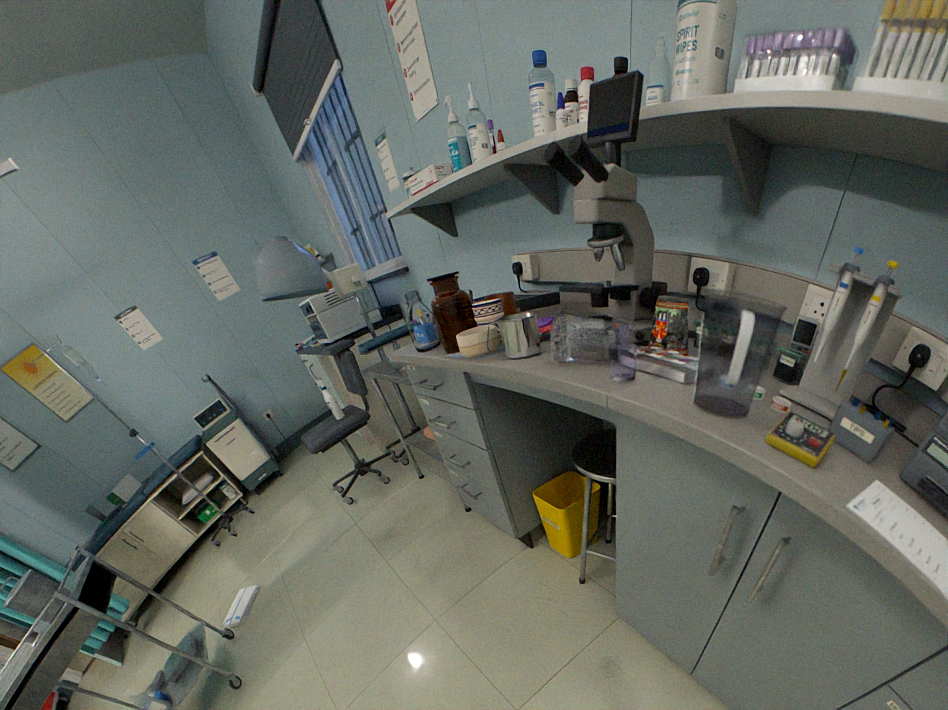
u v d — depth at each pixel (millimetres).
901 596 368
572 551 1304
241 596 1283
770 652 695
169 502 1188
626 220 280
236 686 1098
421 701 1130
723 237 351
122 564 1000
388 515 1485
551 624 1240
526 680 1164
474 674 1168
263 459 1547
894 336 327
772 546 488
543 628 1234
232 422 1158
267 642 1215
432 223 473
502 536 1398
